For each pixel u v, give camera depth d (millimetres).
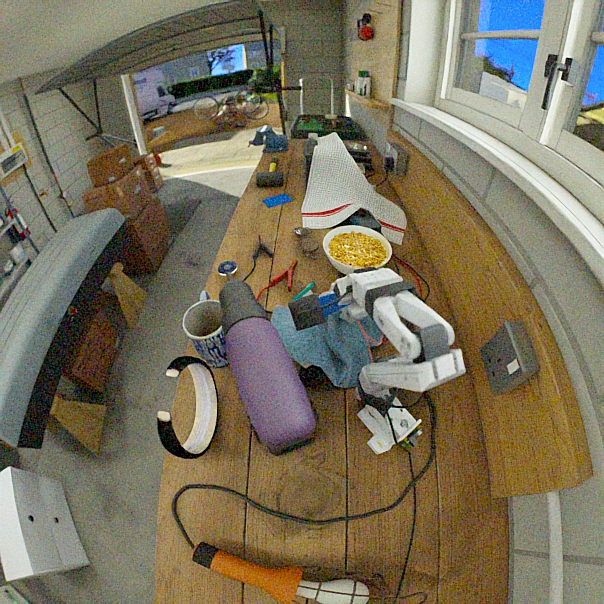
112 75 1627
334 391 433
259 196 860
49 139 1565
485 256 394
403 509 293
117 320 1636
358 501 311
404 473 333
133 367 1402
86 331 1181
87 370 1144
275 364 222
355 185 781
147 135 5453
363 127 1505
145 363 1425
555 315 256
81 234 1054
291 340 448
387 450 352
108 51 908
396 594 190
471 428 366
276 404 198
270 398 201
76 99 1705
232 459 357
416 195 702
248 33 1606
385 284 290
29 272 885
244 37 1777
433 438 360
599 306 168
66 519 646
